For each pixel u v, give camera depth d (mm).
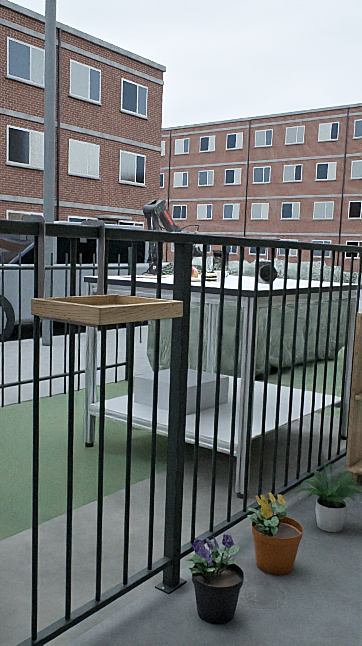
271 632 1644
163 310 1281
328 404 3257
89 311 1151
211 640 1601
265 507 1917
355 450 2778
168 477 1807
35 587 1409
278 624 1681
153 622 1669
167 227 3438
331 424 2737
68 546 1484
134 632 1622
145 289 2787
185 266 1718
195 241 1735
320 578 1928
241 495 2534
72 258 1398
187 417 2901
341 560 2048
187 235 1702
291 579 1916
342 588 1875
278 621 1695
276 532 1914
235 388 2033
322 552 2098
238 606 1759
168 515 1818
